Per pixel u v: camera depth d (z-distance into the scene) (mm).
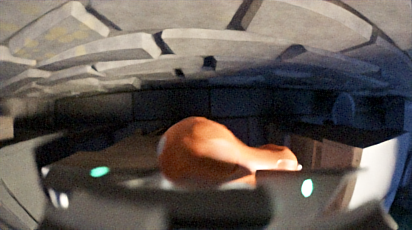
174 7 155
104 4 118
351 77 517
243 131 1118
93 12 135
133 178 67
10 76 131
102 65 351
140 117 992
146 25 198
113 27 195
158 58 384
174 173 97
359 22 154
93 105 919
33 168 188
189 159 93
